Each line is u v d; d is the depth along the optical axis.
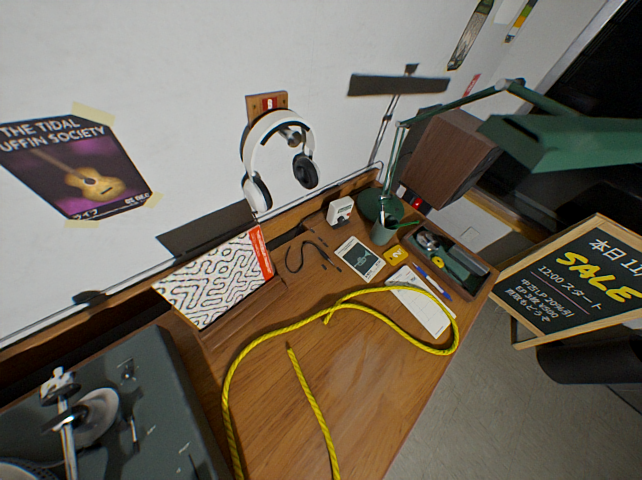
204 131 0.329
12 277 0.287
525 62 0.957
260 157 0.435
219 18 0.254
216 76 0.291
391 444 0.370
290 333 0.457
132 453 0.264
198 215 0.428
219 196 0.432
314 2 0.310
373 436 0.373
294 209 0.622
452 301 0.565
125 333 0.517
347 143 0.609
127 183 0.304
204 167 0.368
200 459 0.270
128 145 0.277
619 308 0.954
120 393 0.297
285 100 0.372
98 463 0.255
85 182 0.271
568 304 1.084
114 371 0.311
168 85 0.264
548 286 1.118
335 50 0.385
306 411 0.381
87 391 0.293
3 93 0.190
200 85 0.286
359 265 0.587
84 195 0.280
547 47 0.891
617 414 1.209
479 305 0.569
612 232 0.883
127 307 0.426
